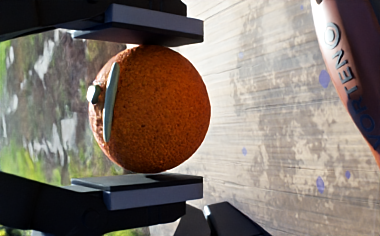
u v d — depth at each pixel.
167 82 0.149
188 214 0.246
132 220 0.144
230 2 0.237
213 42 0.259
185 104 0.150
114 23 0.135
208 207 0.259
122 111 0.147
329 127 0.179
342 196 0.176
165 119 0.147
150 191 0.143
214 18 0.254
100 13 0.131
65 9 0.123
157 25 0.145
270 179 0.222
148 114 0.146
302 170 0.198
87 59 3.224
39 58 5.977
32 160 8.784
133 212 0.144
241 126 0.242
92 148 3.482
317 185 0.190
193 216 0.244
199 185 0.157
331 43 0.133
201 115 0.155
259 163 0.230
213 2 0.253
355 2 0.129
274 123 0.214
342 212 0.177
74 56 3.641
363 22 0.127
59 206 0.122
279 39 0.203
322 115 0.183
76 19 0.126
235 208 0.257
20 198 0.110
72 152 4.295
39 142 7.007
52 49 4.780
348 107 0.133
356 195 0.169
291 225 0.210
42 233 0.132
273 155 0.218
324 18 0.135
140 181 0.146
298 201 0.203
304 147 0.196
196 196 0.156
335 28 0.131
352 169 0.170
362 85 0.127
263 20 0.212
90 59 3.181
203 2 0.264
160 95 0.147
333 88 0.175
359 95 0.128
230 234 0.232
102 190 0.137
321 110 0.183
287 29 0.196
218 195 0.275
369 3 0.127
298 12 0.188
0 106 25.683
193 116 0.152
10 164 20.565
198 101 0.154
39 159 7.331
